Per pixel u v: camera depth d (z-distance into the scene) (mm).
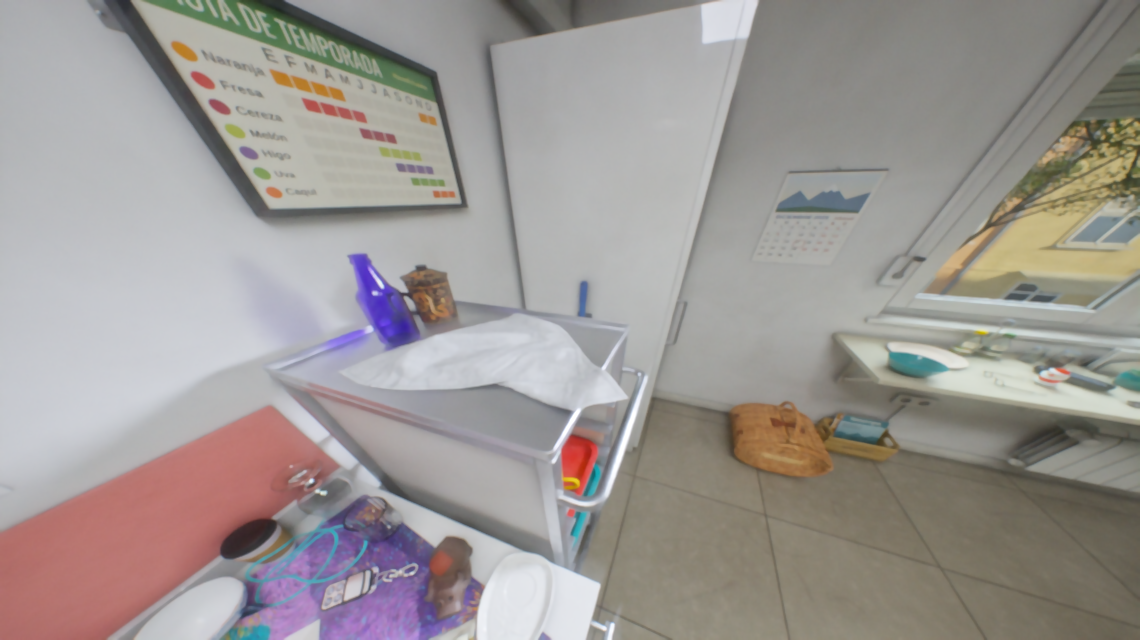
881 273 1166
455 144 697
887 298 1213
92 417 333
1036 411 1287
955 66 812
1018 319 1182
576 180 821
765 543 1188
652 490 1404
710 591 1043
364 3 468
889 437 1535
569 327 572
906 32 805
